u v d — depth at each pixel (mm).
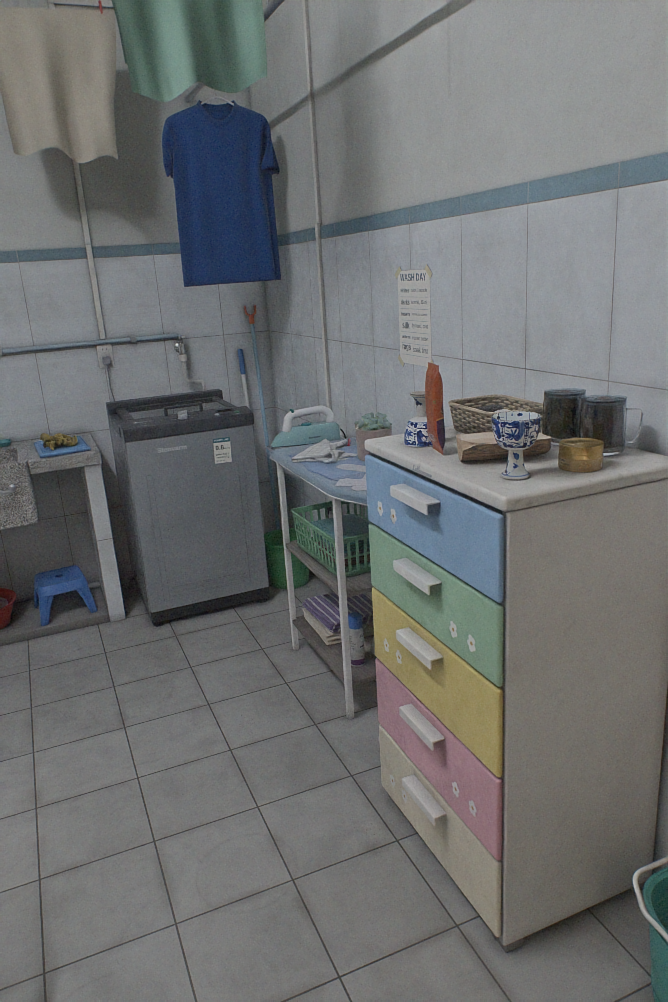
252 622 3283
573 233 1664
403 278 2413
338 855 1943
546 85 1673
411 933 1702
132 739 2497
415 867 1888
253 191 3129
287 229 3334
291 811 2113
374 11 2310
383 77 2329
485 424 1700
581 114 1591
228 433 3190
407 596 1738
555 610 1430
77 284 3402
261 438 3942
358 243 2677
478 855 1630
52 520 3629
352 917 1754
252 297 3732
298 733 2469
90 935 1753
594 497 1394
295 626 2944
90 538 3724
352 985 1588
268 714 2587
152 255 3496
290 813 2106
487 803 1550
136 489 3097
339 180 2750
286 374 3670
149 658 3028
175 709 2655
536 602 1405
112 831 2082
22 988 1631
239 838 2025
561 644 1459
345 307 2878
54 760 2413
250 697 2699
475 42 1879
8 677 2952
